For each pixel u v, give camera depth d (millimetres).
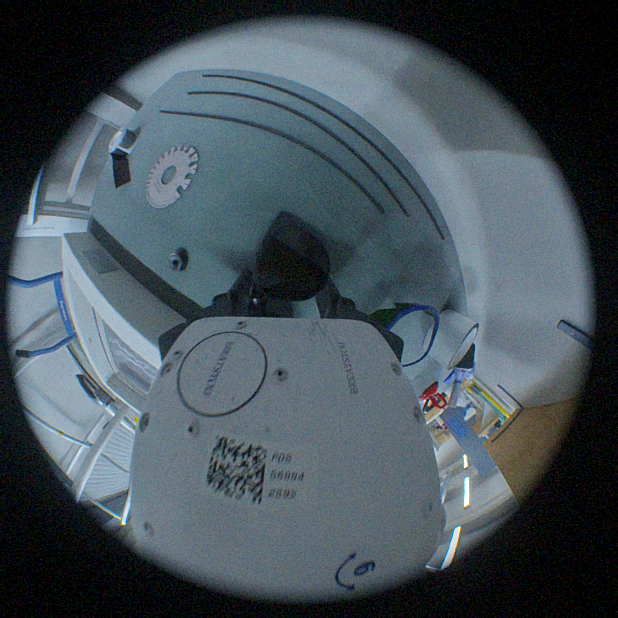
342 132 65
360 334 51
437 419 826
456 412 725
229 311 65
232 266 117
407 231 116
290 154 78
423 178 90
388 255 127
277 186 92
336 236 116
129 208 60
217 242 106
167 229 89
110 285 61
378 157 78
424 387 308
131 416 249
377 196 99
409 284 144
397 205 103
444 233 116
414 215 108
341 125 60
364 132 63
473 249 102
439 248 126
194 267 111
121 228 67
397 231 116
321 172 88
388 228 114
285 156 78
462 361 190
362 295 143
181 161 57
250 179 85
